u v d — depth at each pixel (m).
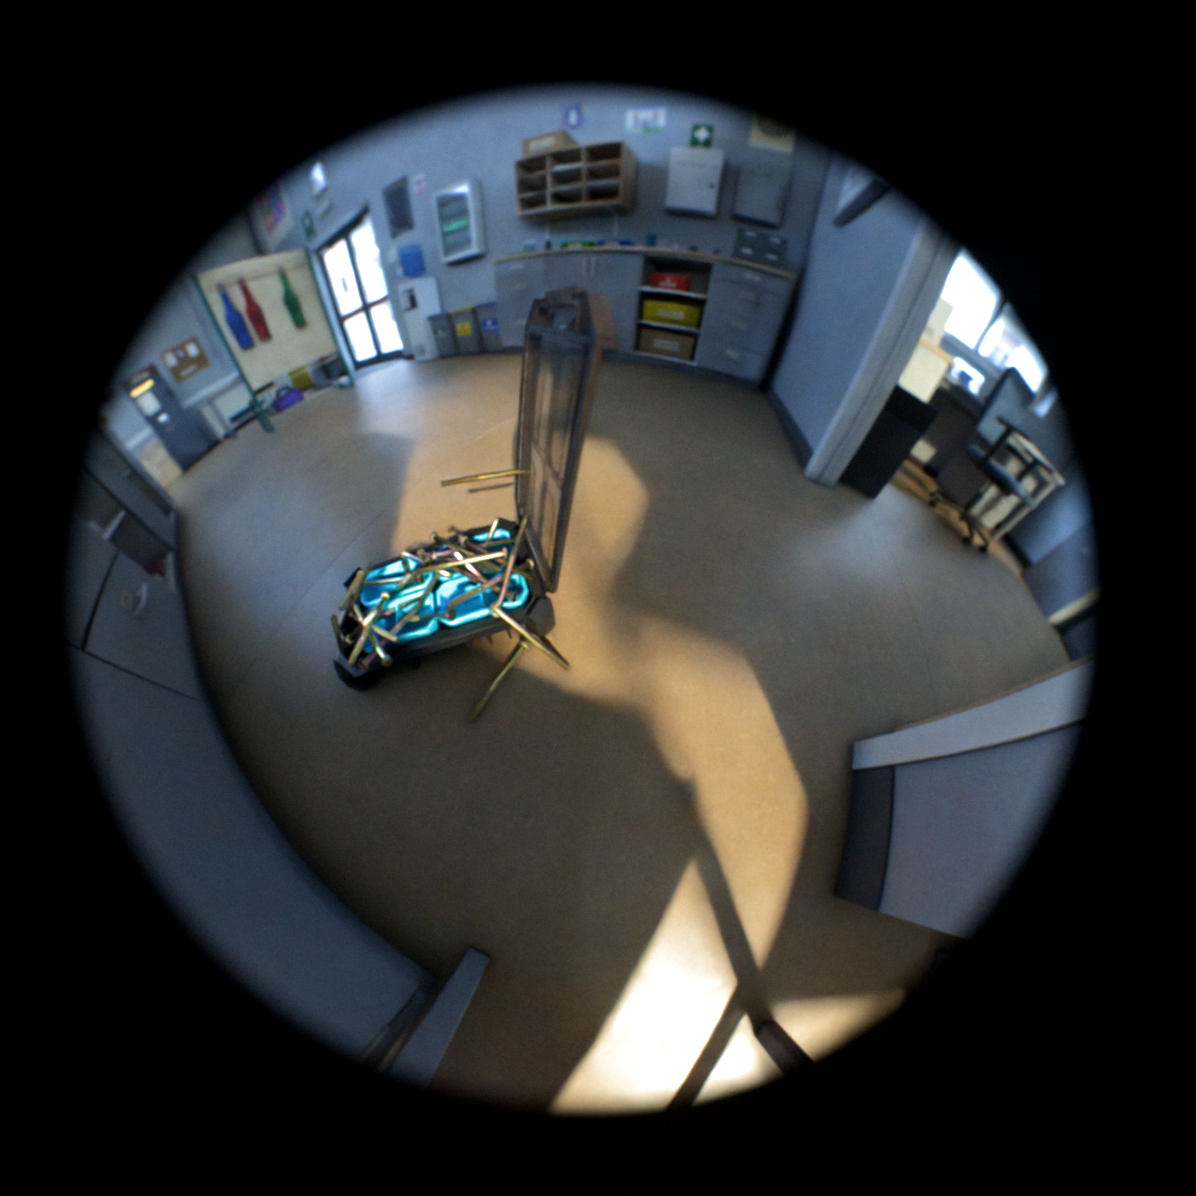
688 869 0.245
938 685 0.349
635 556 0.531
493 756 0.330
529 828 0.279
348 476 0.753
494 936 0.191
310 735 0.310
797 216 0.579
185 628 0.365
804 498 0.711
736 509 0.639
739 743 0.338
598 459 0.743
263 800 0.230
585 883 0.240
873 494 0.767
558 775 0.320
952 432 0.977
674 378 1.492
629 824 0.284
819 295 0.678
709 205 0.718
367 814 0.262
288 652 0.387
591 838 0.274
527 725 0.357
